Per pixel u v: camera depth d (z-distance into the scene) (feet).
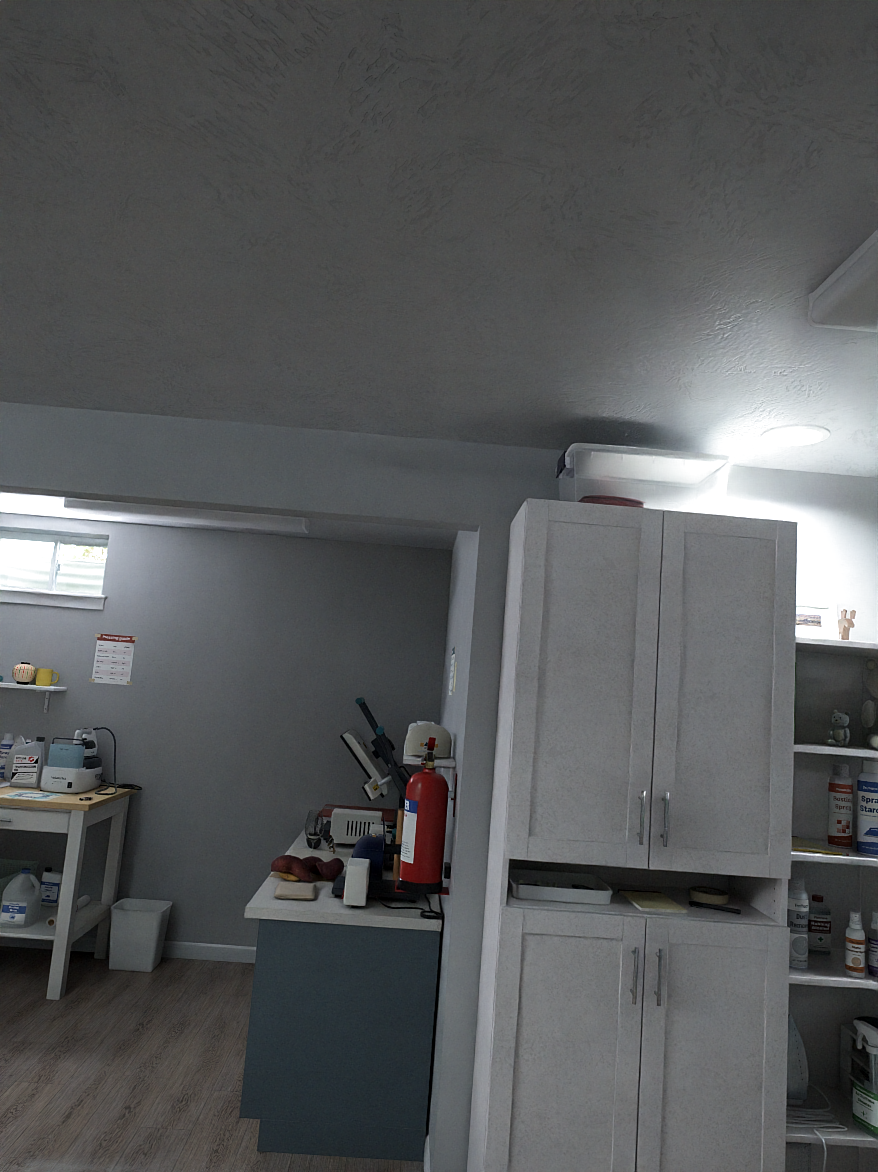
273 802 15.069
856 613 8.829
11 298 6.224
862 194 4.213
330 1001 9.101
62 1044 10.994
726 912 7.432
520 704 7.262
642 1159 6.810
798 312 5.492
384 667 15.468
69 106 4.017
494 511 8.825
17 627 15.307
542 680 7.323
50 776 13.594
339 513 8.758
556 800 7.191
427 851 8.775
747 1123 6.902
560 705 7.300
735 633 7.445
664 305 5.540
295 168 4.366
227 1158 8.705
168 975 13.762
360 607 15.599
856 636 8.796
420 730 9.943
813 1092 7.966
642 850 7.137
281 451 8.822
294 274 5.512
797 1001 8.228
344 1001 9.106
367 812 13.120
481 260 5.147
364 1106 8.973
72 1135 8.904
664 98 3.656
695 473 7.791
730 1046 6.978
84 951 14.576
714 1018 7.003
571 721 7.286
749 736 7.328
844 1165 8.043
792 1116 7.454
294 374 7.326
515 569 7.967
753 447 8.343
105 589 15.461
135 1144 8.828
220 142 4.200
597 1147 6.833
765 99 3.615
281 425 8.839
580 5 3.202
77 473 8.707
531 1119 6.842
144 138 4.215
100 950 14.308
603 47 3.398
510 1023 6.910
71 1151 8.612
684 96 3.635
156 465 8.750
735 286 5.221
